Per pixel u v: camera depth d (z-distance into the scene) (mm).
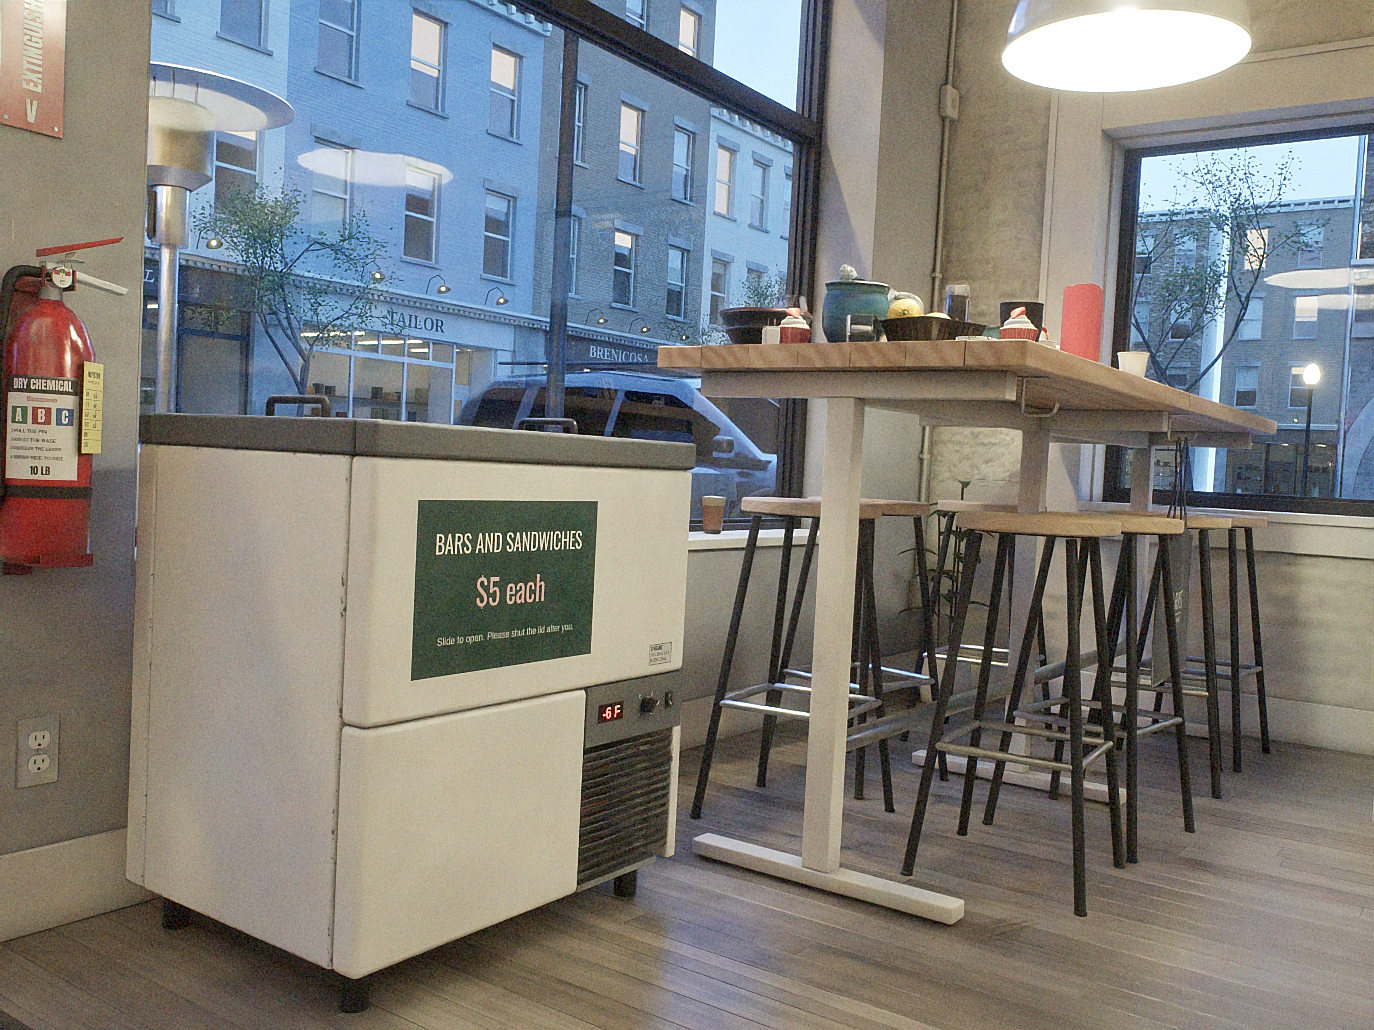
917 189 4481
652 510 2160
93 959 1877
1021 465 3210
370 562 1650
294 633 1743
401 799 1718
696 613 3474
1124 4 2632
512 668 1889
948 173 4692
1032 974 2001
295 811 1743
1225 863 2653
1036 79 3139
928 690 4324
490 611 1840
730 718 3642
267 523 1779
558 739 1990
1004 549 2627
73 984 1789
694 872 2419
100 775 2045
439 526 1743
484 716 1845
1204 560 3276
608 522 2060
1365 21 3863
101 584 2025
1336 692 3922
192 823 1894
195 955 1910
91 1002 1734
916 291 4530
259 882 1793
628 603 2121
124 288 1931
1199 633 4164
